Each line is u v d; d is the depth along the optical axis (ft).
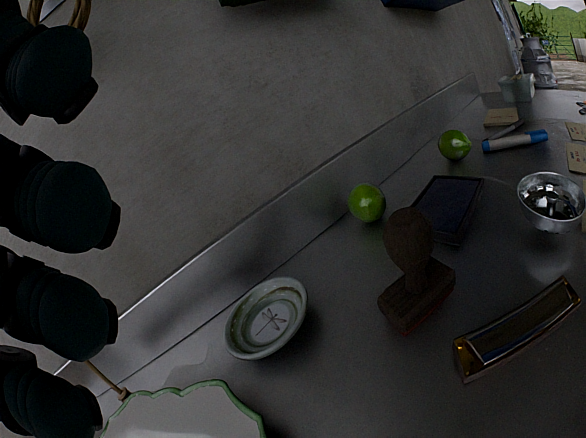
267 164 0.920
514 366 0.205
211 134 0.800
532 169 0.502
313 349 0.532
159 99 0.683
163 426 0.411
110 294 0.715
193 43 0.681
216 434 0.364
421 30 1.193
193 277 0.814
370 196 0.801
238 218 0.910
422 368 0.341
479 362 0.243
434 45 1.283
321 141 1.005
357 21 0.957
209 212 0.855
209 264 0.834
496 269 0.389
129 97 0.626
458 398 0.244
